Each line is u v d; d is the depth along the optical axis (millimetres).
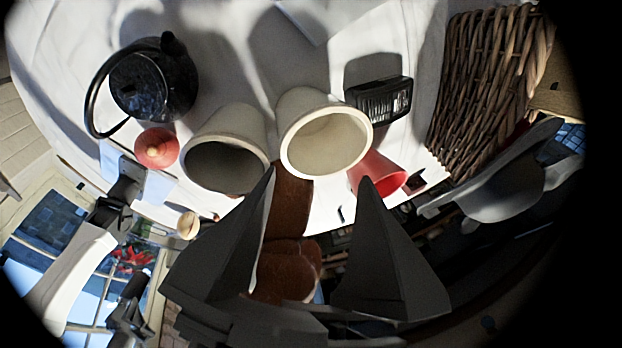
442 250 3549
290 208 182
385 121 176
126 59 78
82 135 169
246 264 57
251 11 114
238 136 110
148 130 150
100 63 108
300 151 180
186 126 198
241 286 55
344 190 363
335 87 182
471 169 141
